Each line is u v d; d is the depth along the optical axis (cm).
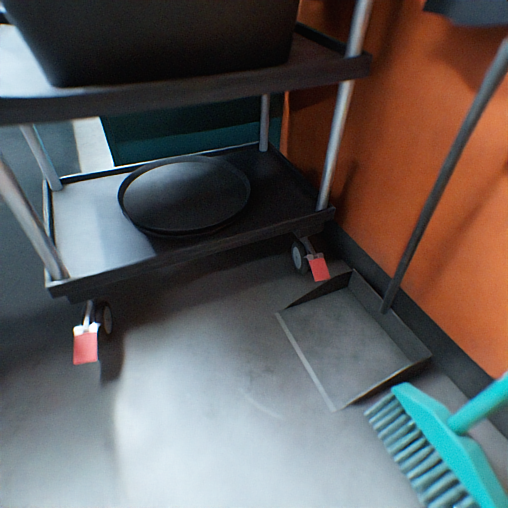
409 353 82.4
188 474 66.3
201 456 68.4
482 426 74.0
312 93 99.6
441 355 80.9
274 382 79.0
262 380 79.2
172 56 58.6
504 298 63.3
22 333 87.8
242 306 94.1
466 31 58.4
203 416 73.6
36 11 49.2
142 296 96.3
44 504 64.3
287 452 69.0
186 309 93.2
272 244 112.6
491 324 67.1
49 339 86.5
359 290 94.1
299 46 77.6
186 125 107.4
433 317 79.7
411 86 68.9
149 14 53.5
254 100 111.3
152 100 55.3
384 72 74.1
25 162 146.4
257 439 70.6
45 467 67.8
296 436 71.1
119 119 98.7
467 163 62.5
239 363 82.1
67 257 78.8
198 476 66.1
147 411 74.2
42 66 54.0
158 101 55.7
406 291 85.4
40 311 92.5
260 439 70.6
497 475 68.7
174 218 85.9
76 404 75.4
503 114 55.9
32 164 145.4
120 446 69.6
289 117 115.1
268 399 76.2
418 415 62.4
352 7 78.3
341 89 70.9
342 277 94.5
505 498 55.8
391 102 74.3
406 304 86.7
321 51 75.0
